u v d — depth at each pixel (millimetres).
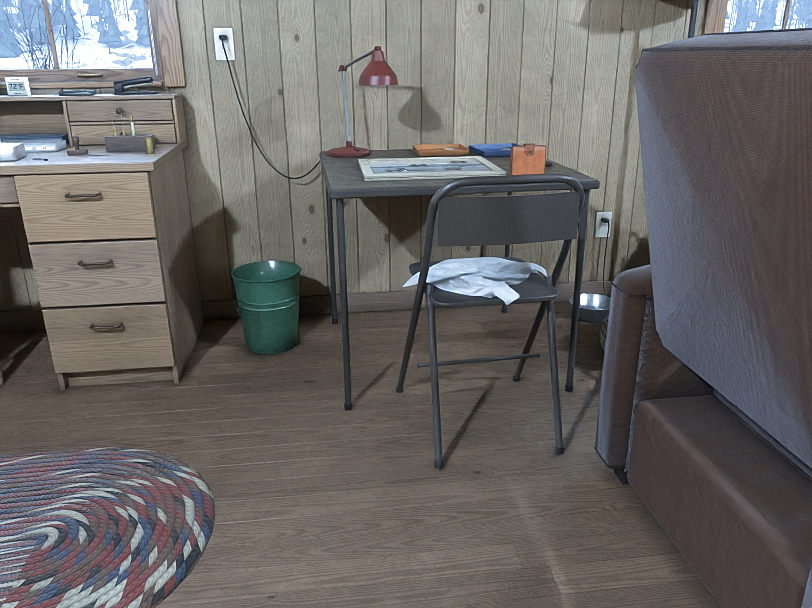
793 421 1094
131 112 2388
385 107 2664
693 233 1264
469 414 2102
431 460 1866
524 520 1623
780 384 1104
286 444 1946
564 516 1636
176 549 1527
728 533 1271
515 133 2769
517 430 2011
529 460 1862
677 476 1449
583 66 2711
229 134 2621
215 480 1784
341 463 1855
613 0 2638
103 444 1952
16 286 2715
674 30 2709
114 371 2295
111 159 2080
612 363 1675
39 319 2765
